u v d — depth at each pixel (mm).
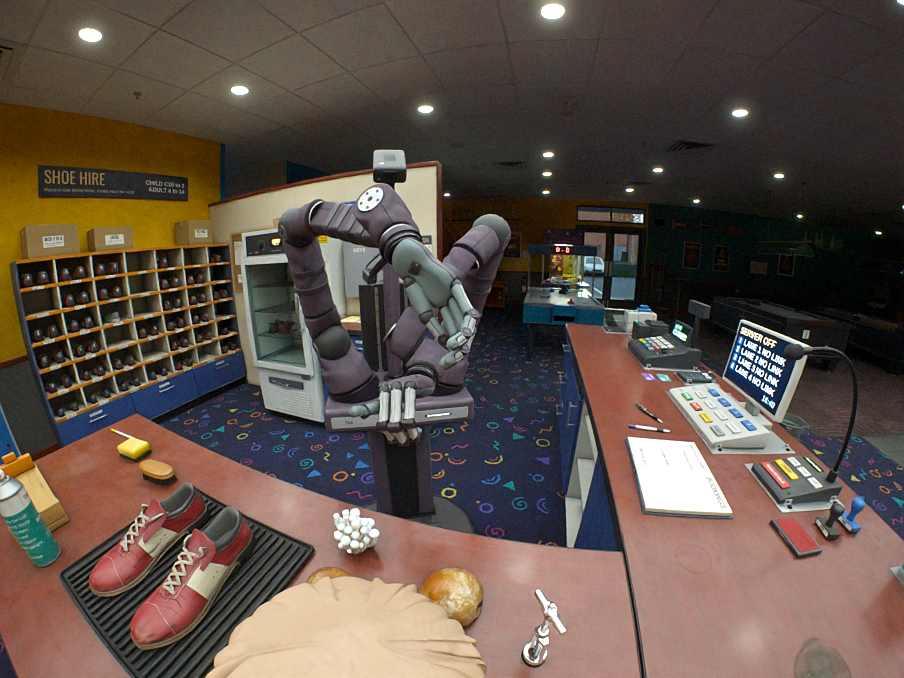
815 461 543
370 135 3446
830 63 957
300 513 595
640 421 950
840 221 4633
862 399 2300
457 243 691
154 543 397
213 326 2957
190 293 2895
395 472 1283
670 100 2122
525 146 3893
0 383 1159
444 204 8654
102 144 1731
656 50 1504
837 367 3338
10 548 273
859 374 2976
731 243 6719
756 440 707
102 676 181
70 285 1684
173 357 2732
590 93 2278
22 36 556
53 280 1431
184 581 330
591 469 1446
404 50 1778
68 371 1672
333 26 1437
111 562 324
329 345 877
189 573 342
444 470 2075
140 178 2156
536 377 3672
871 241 5132
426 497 1352
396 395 448
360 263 2521
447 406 930
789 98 1501
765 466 598
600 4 1202
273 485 671
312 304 812
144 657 233
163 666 230
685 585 390
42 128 1208
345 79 2107
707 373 1257
